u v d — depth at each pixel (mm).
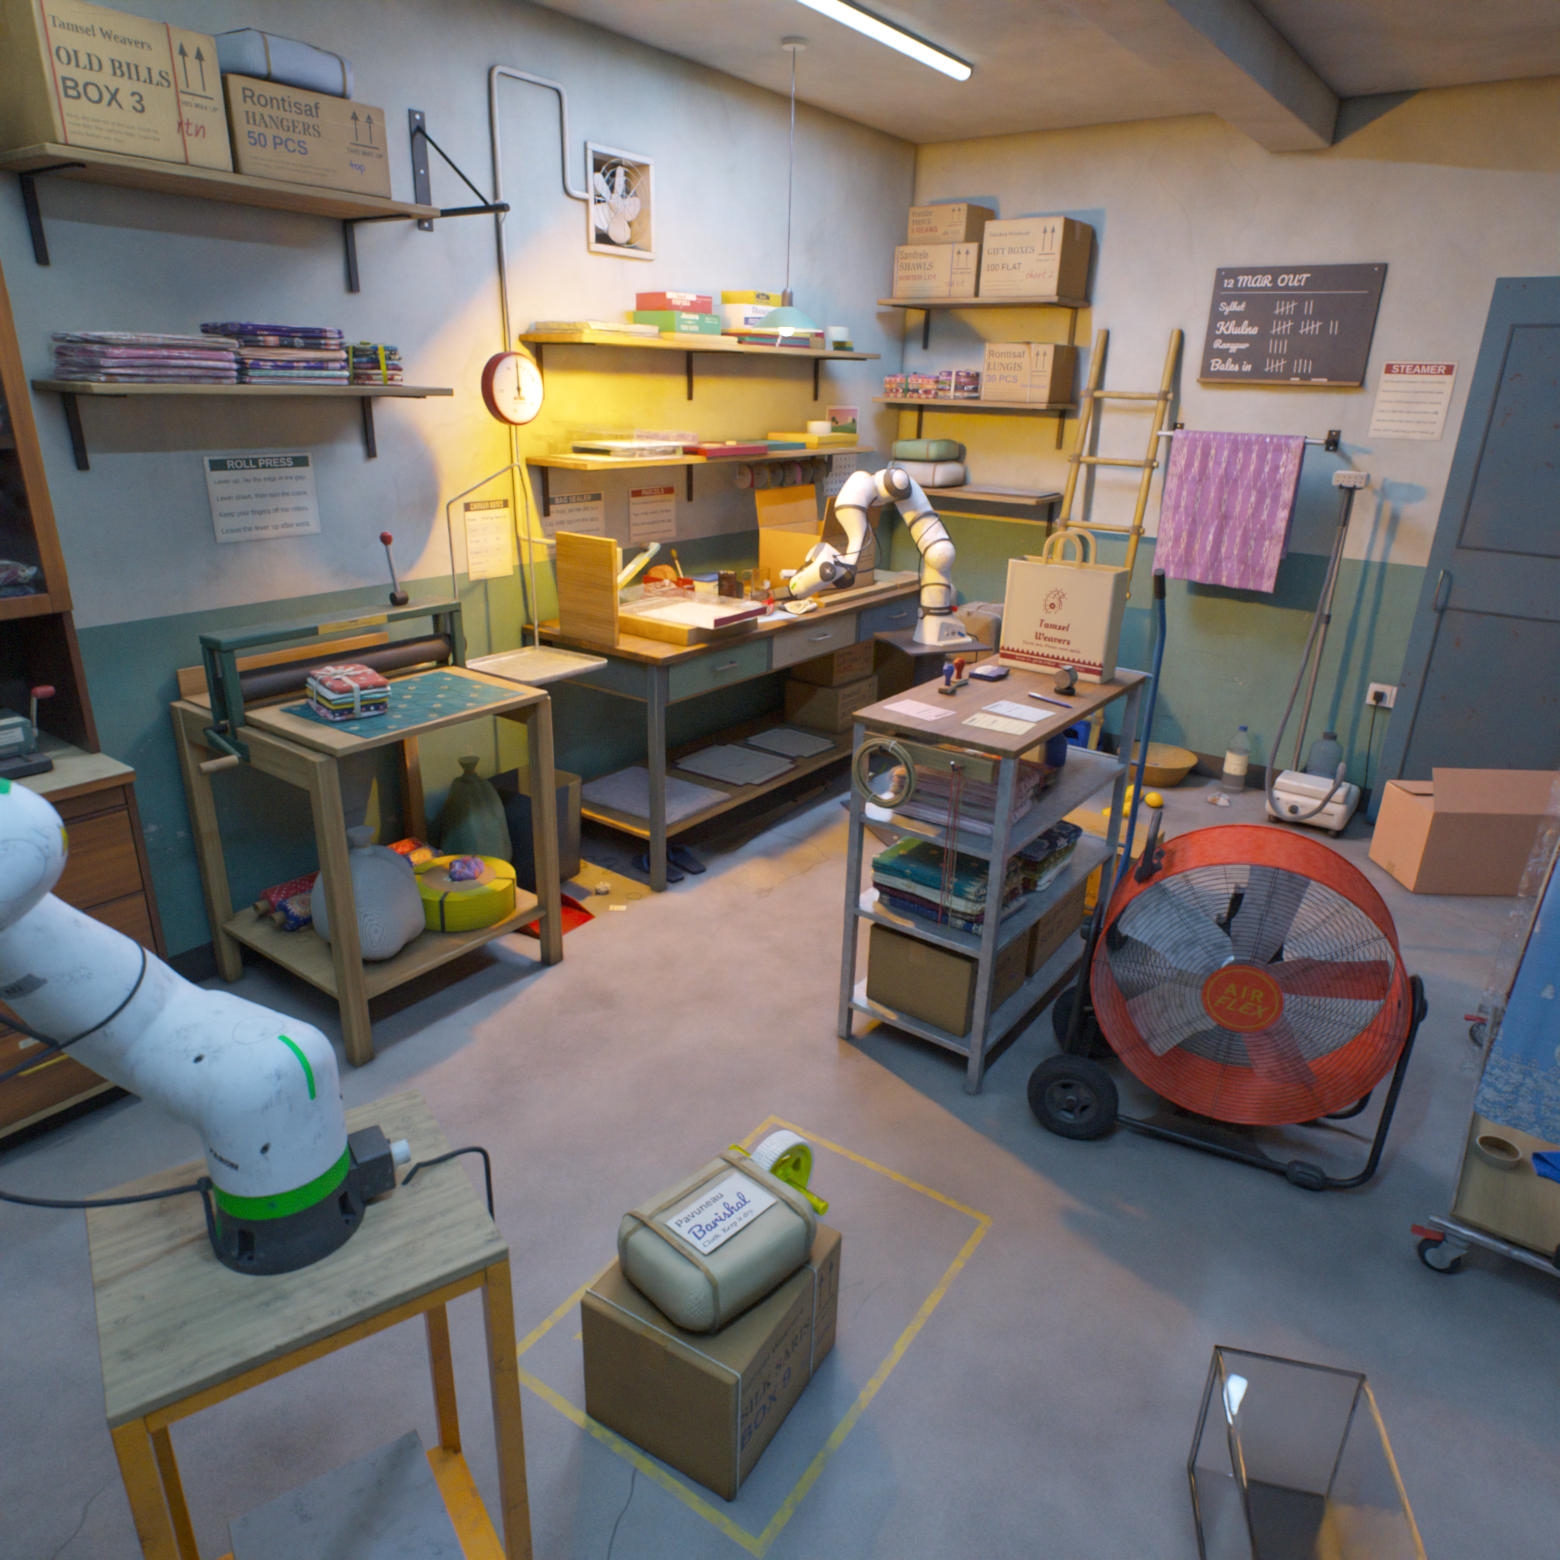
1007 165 4736
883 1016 2797
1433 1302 2113
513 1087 2660
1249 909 2371
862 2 3109
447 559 3412
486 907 3012
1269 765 4374
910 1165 2437
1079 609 2874
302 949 2886
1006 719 2562
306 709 2680
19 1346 1926
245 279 2727
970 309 5010
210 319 2682
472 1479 1584
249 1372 1033
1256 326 4316
